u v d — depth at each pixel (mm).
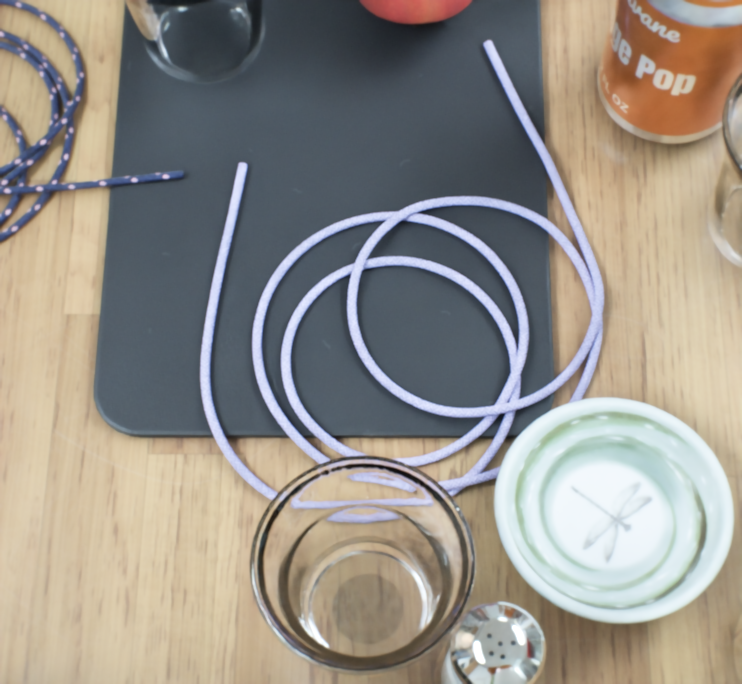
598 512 595
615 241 651
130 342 631
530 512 593
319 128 670
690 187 661
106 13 700
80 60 687
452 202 651
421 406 614
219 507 606
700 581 569
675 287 642
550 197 660
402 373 624
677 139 653
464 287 639
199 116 673
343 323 633
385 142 667
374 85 679
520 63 682
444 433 613
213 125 672
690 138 654
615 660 581
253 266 644
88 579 596
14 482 612
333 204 655
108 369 626
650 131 650
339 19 693
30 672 582
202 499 608
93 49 693
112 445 617
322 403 619
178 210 655
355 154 665
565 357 630
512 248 646
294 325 629
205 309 636
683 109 628
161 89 679
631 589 580
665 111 631
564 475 601
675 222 655
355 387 622
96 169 668
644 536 591
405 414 617
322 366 625
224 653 583
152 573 596
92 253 652
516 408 610
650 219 655
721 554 573
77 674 581
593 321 629
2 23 698
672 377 626
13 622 589
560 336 634
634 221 655
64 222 658
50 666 583
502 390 620
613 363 629
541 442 598
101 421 621
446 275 638
